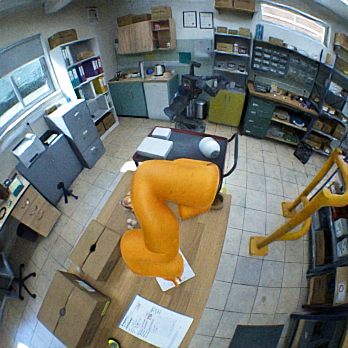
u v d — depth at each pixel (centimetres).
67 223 164.3
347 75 85.5
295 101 180.4
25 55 101.3
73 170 203.9
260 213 158.4
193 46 213.8
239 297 100.9
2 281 54.5
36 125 160.8
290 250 120.8
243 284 109.3
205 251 68.1
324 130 173.5
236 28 161.3
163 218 28.9
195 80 173.6
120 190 96.8
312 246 114.8
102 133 272.6
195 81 174.7
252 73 211.7
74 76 170.2
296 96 197.7
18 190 105.5
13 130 125.7
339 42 67.5
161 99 264.1
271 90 205.4
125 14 185.8
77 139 186.6
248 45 174.8
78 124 181.1
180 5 156.1
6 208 94.2
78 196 192.8
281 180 186.0
